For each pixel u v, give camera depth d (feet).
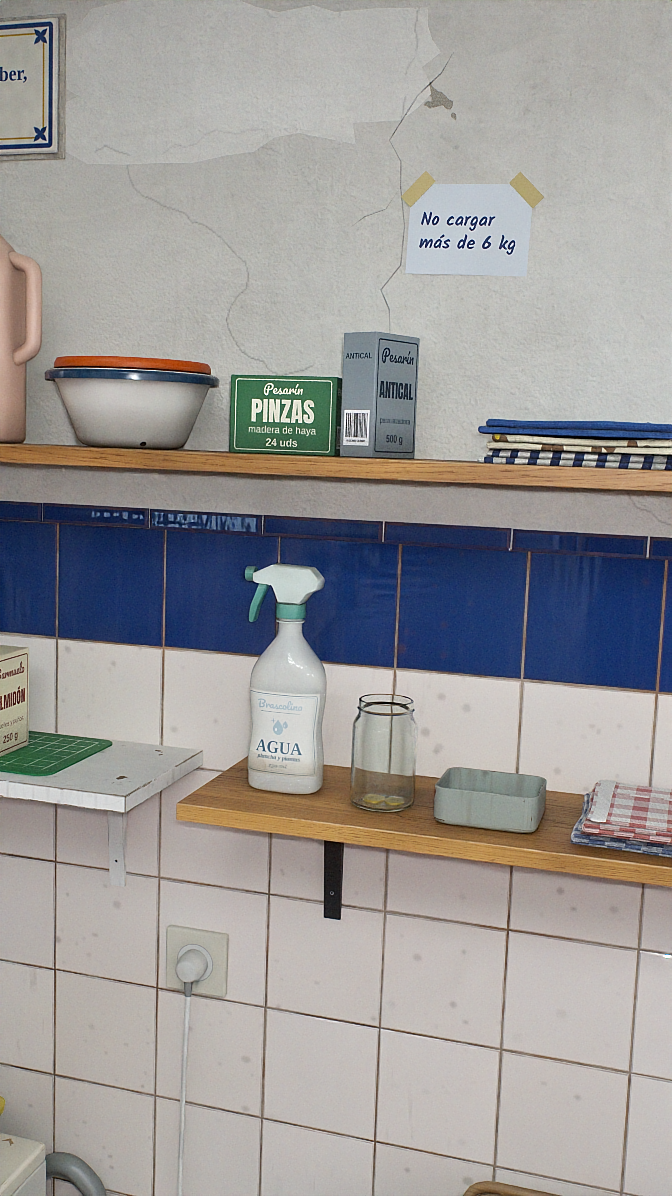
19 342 4.612
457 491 4.553
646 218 4.246
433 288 4.494
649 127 4.210
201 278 4.758
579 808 4.352
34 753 4.797
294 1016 5.006
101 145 4.813
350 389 4.112
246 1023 5.073
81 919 5.255
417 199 4.464
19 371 4.626
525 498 4.481
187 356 4.812
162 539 4.937
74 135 4.843
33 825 5.271
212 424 4.814
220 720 4.952
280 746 4.379
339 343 4.623
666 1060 4.565
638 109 4.213
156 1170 5.287
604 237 4.295
